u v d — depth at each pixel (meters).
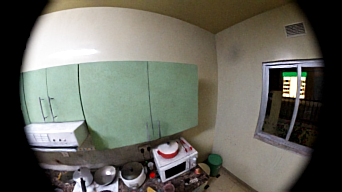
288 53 0.470
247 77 0.980
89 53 0.598
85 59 0.586
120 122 0.516
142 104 0.581
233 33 1.044
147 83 0.587
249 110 0.974
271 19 0.521
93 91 0.424
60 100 0.312
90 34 0.570
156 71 0.609
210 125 1.485
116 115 0.502
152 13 0.834
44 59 0.343
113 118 0.493
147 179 0.660
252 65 0.893
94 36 0.594
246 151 0.949
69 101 0.346
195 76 0.782
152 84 0.604
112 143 0.490
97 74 0.429
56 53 0.415
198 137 1.362
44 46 0.318
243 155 0.982
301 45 0.322
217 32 1.289
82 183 0.334
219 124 1.479
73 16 0.429
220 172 1.239
